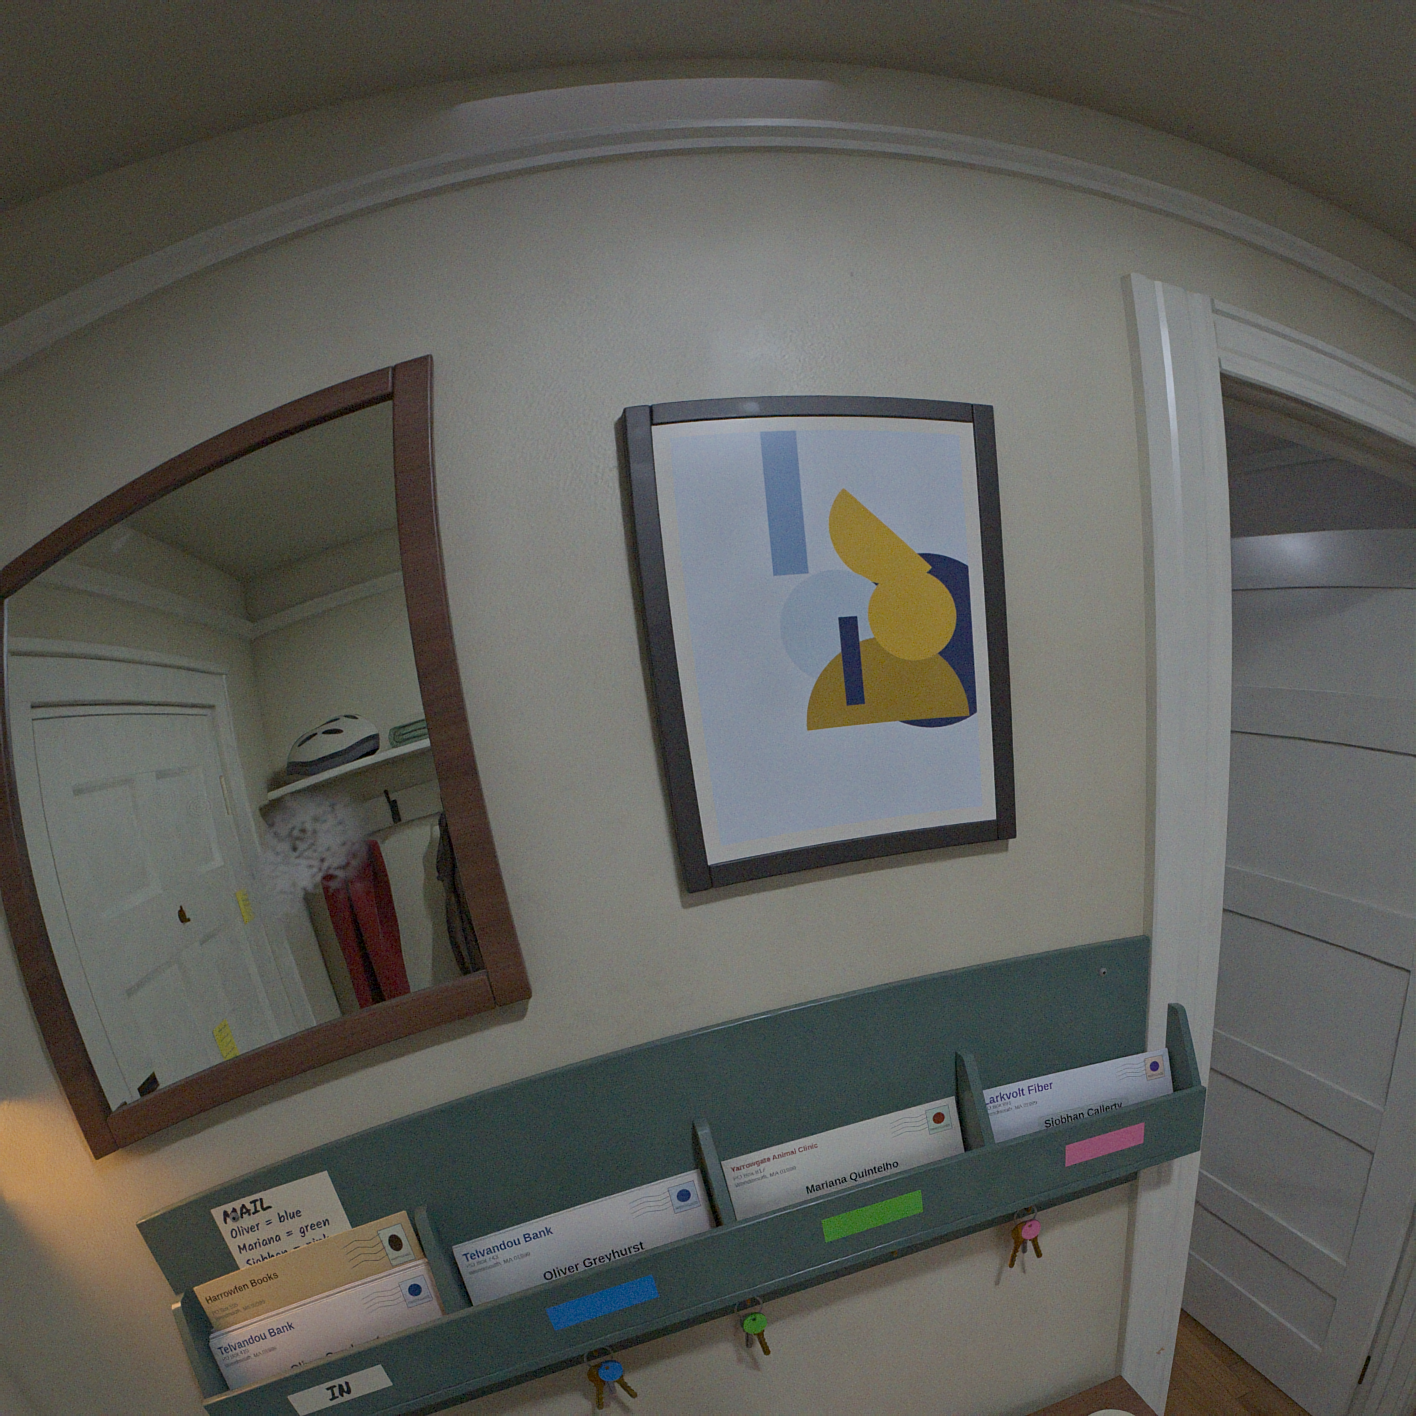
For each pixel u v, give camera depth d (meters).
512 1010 0.619
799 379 0.425
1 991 0.373
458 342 0.295
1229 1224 2.162
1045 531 0.572
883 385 0.449
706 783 0.579
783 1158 0.785
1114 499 0.572
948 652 0.594
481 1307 0.660
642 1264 0.708
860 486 0.488
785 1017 0.718
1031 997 0.815
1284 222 0.377
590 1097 0.676
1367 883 1.416
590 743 0.537
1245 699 1.457
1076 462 0.540
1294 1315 2.043
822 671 0.566
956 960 0.772
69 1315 0.524
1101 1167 0.886
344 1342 0.645
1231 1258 2.200
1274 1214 1.993
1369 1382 1.906
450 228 0.199
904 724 0.616
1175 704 0.699
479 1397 0.773
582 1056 0.666
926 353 0.440
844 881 0.685
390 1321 0.659
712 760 0.571
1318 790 1.421
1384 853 1.354
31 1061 0.417
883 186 0.304
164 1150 0.521
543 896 0.583
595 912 0.609
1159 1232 1.079
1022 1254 1.014
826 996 0.736
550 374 0.350
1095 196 0.344
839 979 0.733
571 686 0.507
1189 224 0.379
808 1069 0.754
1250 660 1.408
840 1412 1.022
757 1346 0.912
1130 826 0.769
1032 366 0.471
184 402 0.191
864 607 0.548
